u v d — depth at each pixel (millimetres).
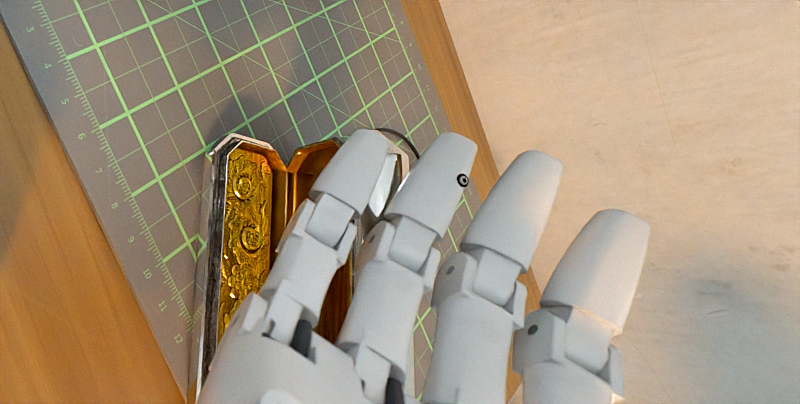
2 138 137
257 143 174
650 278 245
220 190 160
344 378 87
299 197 178
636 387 265
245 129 179
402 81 234
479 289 112
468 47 276
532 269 288
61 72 146
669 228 233
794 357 213
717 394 239
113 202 149
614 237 110
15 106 141
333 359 91
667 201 230
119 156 152
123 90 156
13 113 140
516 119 269
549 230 274
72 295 141
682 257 232
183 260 158
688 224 227
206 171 164
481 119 283
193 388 149
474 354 100
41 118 144
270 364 82
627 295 105
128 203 151
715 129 210
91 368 140
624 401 272
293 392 76
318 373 84
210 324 152
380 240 117
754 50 194
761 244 210
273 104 188
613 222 111
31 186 140
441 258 228
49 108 143
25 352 132
